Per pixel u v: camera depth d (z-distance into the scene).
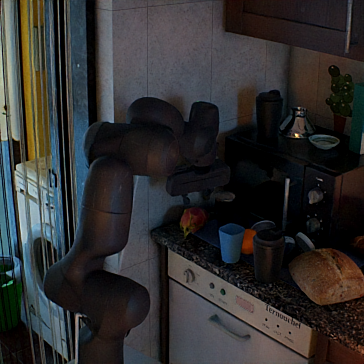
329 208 1.902
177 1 1.942
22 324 3.194
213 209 2.281
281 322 1.834
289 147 2.071
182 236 2.096
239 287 1.868
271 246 1.776
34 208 2.767
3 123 3.084
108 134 1.471
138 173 1.478
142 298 1.410
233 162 2.163
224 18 2.083
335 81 2.213
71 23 1.919
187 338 2.210
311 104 2.318
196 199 2.245
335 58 2.188
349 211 1.958
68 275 1.440
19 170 2.792
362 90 1.958
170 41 1.972
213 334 2.095
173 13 1.946
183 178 1.978
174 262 2.150
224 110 2.206
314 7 1.802
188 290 2.139
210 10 2.036
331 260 1.751
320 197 1.901
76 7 1.880
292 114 2.167
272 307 1.847
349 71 2.159
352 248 1.959
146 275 2.199
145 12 1.880
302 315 1.703
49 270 1.485
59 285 1.452
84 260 1.429
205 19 2.034
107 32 1.845
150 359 1.792
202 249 2.019
